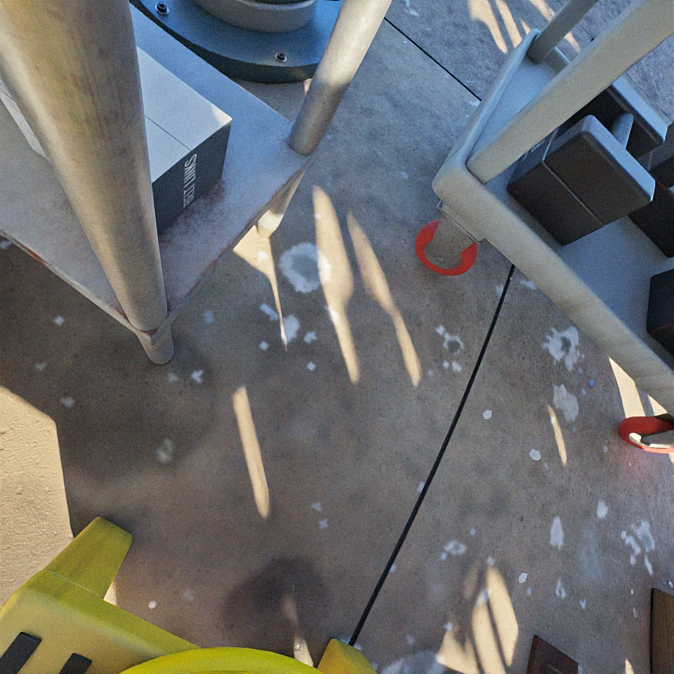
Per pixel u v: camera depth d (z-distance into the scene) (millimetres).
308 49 746
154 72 293
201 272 358
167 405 528
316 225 692
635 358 555
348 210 726
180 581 473
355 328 667
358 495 594
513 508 695
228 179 393
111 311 322
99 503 463
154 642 268
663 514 855
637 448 881
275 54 706
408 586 583
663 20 283
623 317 572
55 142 104
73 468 462
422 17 1023
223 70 693
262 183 407
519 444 738
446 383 707
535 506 716
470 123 568
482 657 596
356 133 790
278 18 695
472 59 1058
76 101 91
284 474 562
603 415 861
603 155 418
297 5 696
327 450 595
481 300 794
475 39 1099
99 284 321
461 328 754
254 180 404
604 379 895
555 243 547
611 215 466
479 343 762
